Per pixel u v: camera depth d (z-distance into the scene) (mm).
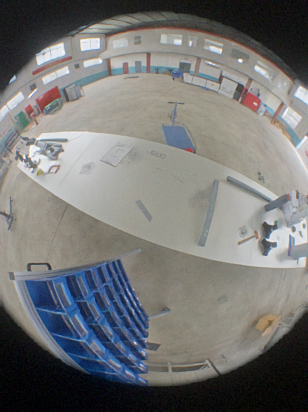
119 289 775
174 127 2288
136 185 934
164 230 801
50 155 1049
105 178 953
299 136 3518
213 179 996
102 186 920
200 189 945
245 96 4658
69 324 196
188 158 1081
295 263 574
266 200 931
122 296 809
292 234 759
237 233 797
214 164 1075
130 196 894
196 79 5245
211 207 841
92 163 1021
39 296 220
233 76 3777
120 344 251
